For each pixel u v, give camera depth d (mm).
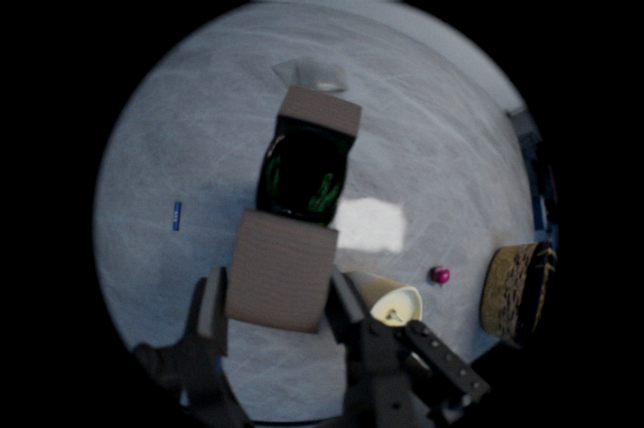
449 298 339
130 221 199
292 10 321
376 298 173
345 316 68
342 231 290
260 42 284
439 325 328
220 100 256
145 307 193
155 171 218
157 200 218
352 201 298
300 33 313
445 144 379
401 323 187
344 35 348
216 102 253
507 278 304
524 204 539
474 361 373
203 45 246
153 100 214
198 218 237
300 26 317
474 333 366
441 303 332
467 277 361
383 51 375
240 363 228
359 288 215
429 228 336
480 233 387
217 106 254
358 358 62
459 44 380
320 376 257
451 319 339
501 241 425
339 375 265
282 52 295
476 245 378
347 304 71
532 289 213
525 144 1129
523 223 514
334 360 267
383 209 311
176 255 222
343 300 73
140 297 192
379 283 199
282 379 241
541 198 1055
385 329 61
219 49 257
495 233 414
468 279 361
